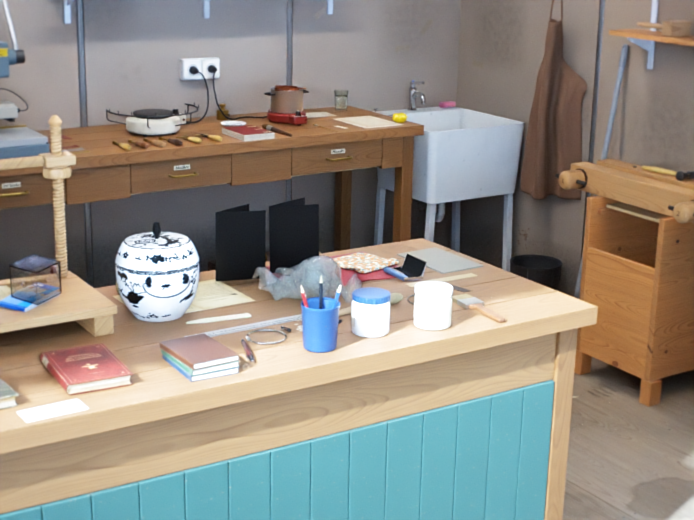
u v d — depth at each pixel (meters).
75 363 2.403
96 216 5.262
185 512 2.439
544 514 3.033
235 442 2.470
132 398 2.298
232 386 2.384
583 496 3.889
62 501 2.280
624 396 4.712
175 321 2.732
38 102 4.993
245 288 2.981
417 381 2.697
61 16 4.955
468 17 6.005
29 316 2.542
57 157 2.710
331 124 5.294
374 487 2.695
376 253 3.310
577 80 5.382
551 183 5.597
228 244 3.011
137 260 2.655
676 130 4.959
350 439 2.624
